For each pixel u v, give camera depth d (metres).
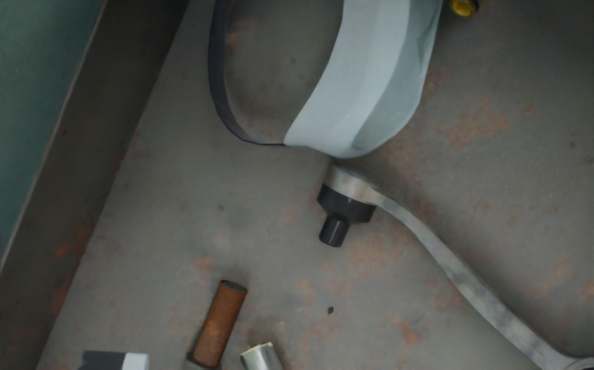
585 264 0.654
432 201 0.688
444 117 0.678
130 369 0.238
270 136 0.728
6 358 0.790
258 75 0.726
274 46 0.719
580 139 0.646
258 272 0.745
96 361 0.240
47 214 0.734
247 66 0.729
